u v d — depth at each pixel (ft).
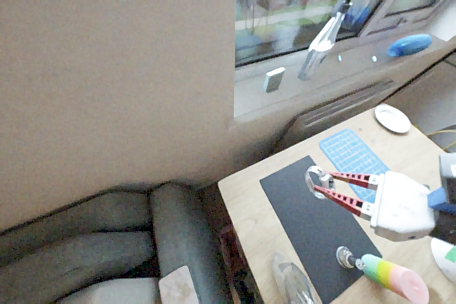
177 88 0.859
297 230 1.335
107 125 0.854
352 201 0.677
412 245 1.282
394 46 1.863
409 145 1.815
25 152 0.756
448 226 0.438
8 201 1.020
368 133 1.897
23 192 1.011
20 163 0.799
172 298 1.373
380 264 1.075
